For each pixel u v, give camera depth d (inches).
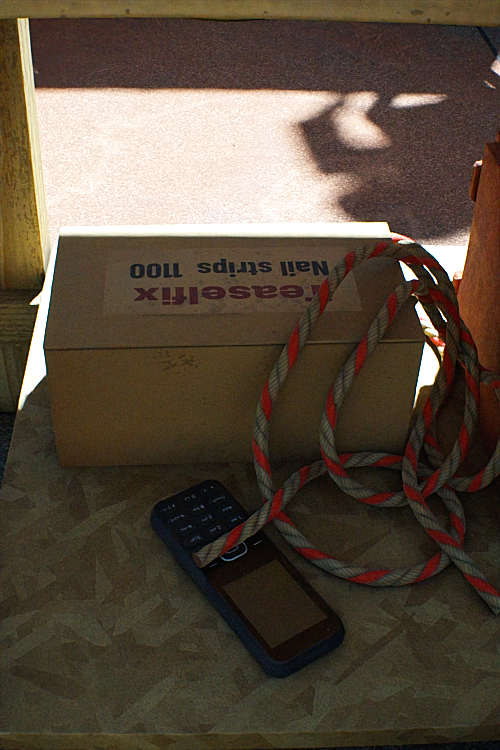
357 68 61.31
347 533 23.46
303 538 22.87
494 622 21.53
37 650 20.65
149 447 24.62
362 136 53.82
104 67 60.20
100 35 64.42
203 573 21.72
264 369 23.24
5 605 21.52
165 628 21.21
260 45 63.74
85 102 56.16
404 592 22.14
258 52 62.78
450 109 57.10
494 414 25.02
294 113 55.78
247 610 21.06
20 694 19.80
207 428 24.34
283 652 20.17
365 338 22.58
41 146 51.79
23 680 20.06
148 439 24.44
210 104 56.36
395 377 23.69
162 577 22.29
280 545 23.12
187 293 24.07
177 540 22.43
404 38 65.81
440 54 63.83
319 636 20.50
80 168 49.99
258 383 23.50
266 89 58.25
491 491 24.64
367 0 9.04
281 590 21.50
